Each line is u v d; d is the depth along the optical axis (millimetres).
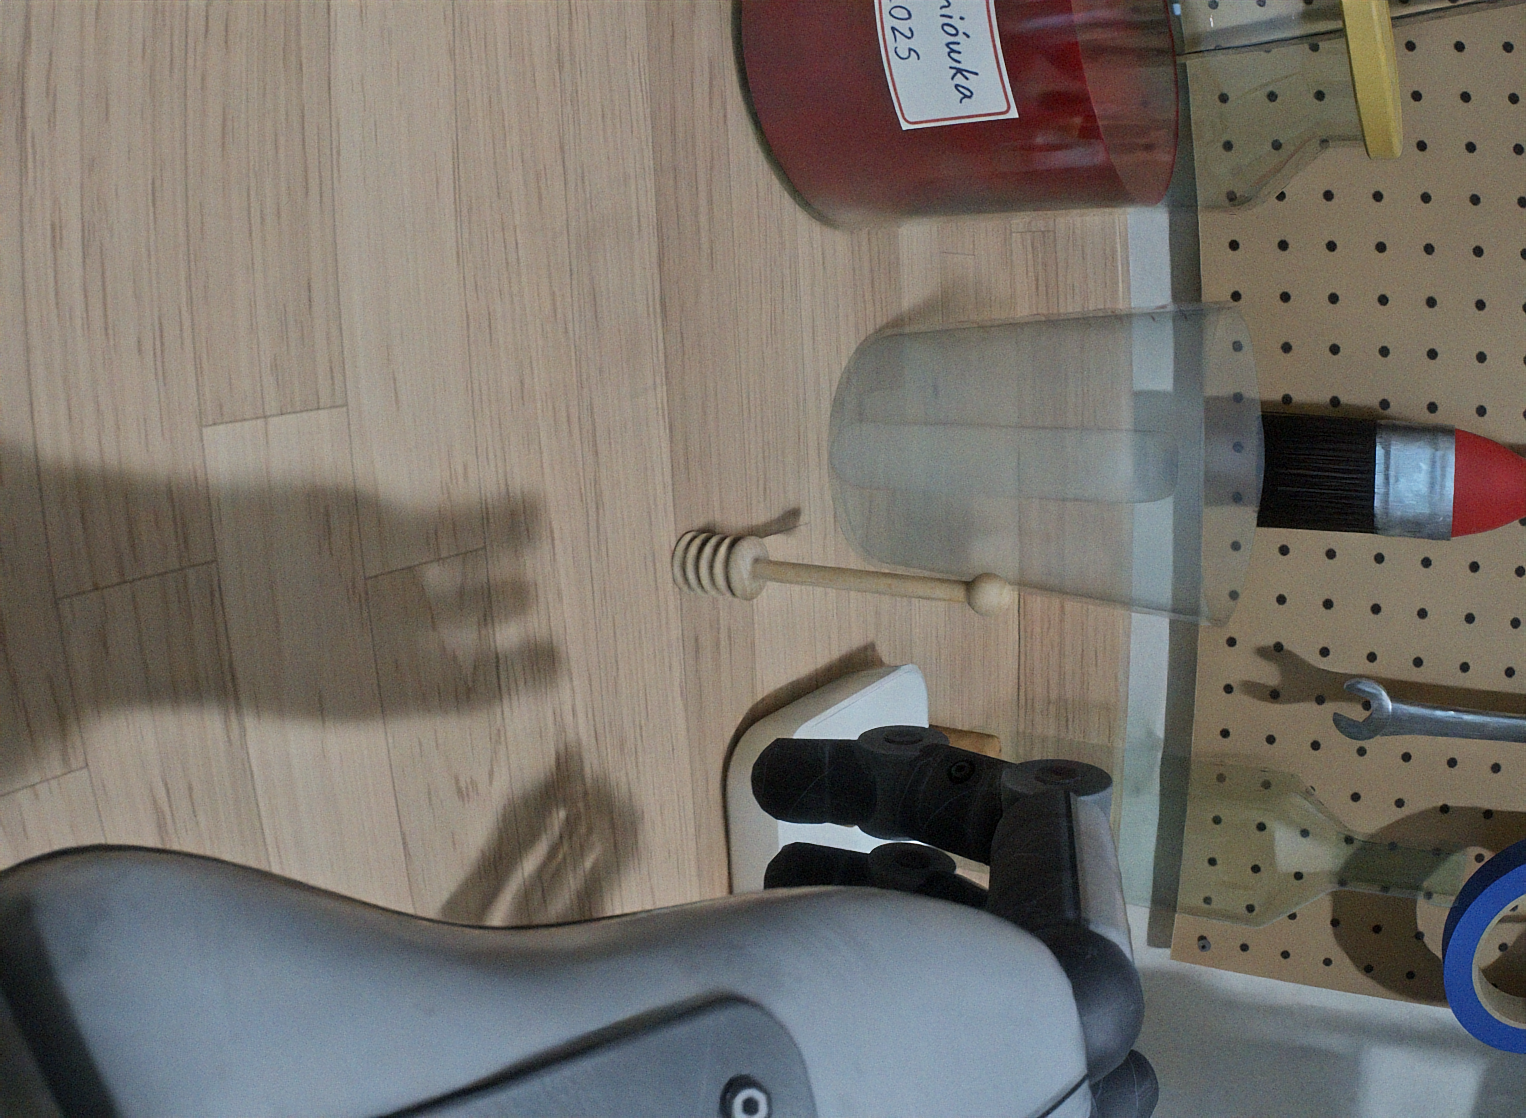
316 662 259
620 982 69
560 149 308
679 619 370
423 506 282
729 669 395
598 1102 62
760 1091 66
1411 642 486
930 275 495
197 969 56
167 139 212
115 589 215
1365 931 521
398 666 279
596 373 329
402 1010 61
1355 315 474
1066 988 85
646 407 348
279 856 253
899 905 82
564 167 310
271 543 246
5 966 52
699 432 371
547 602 321
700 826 389
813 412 425
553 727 327
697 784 385
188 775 232
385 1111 56
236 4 219
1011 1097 77
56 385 199
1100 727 592
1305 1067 567
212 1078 53
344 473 261
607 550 339
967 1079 75
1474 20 400
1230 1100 600
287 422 247
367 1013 60
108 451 211
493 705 307
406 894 285
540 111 300
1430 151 432
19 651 197
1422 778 492
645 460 350
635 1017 67
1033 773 133
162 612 225
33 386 195
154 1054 52
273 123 233
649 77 334
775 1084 67
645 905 368
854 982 74
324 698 261
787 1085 67
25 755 199
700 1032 67
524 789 319
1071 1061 82
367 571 269
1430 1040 517
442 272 279
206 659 234
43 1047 50
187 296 222
